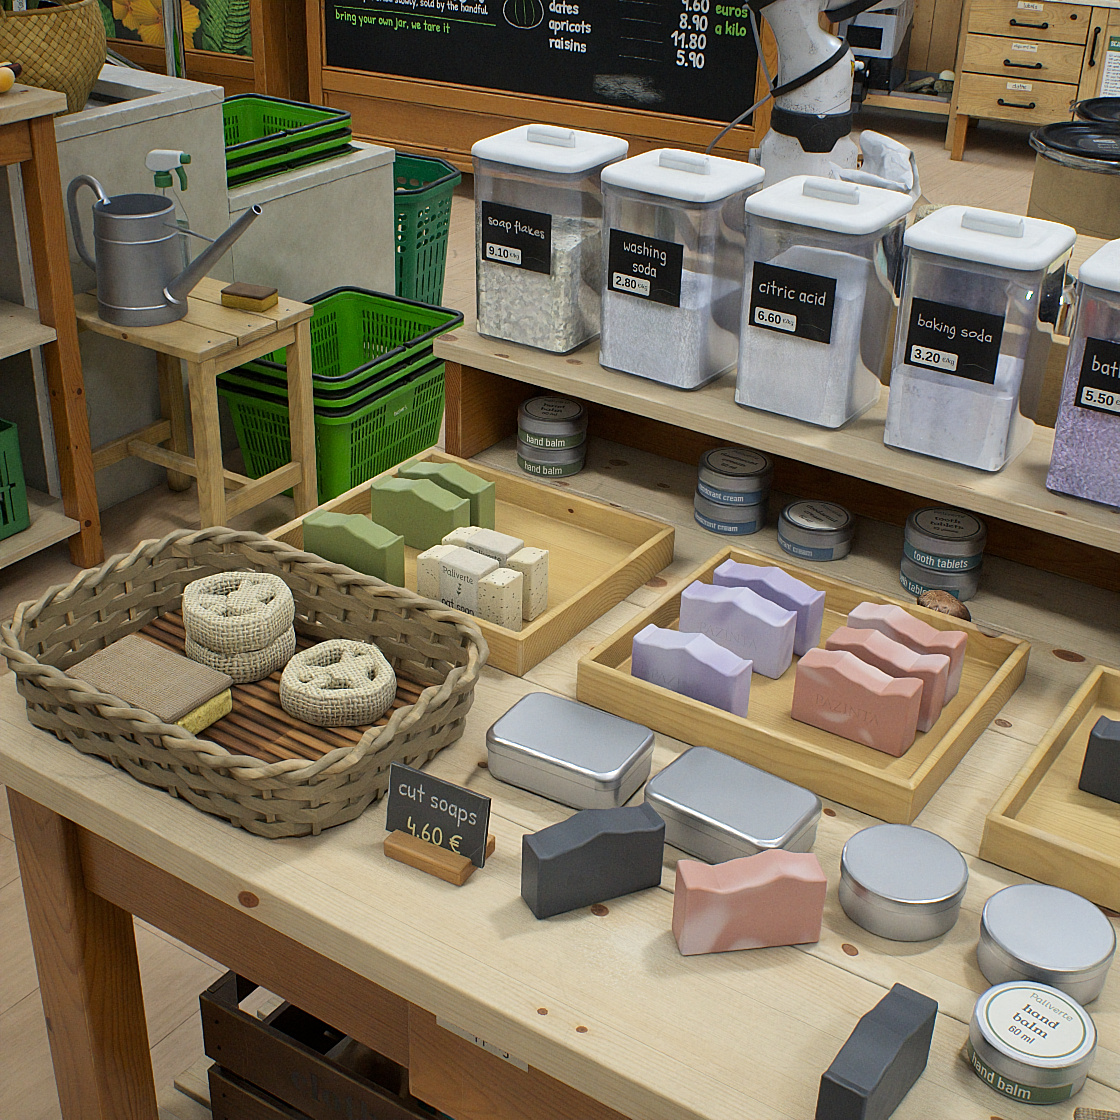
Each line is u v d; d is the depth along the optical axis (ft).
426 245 12.976
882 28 19.131
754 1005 3.071
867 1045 2.753
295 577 4.158
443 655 3.944
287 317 9.344
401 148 17.081
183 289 9.032
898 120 20.871
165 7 12.067
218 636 3.868
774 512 4.934
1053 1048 2.858
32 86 9.352
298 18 17.694
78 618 4.009
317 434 10.181
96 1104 4.370
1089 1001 3.094
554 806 3.600
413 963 3.144
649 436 5.260
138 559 4.139
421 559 4.202
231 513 9.475
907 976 3.153
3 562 9.141
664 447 5.243
